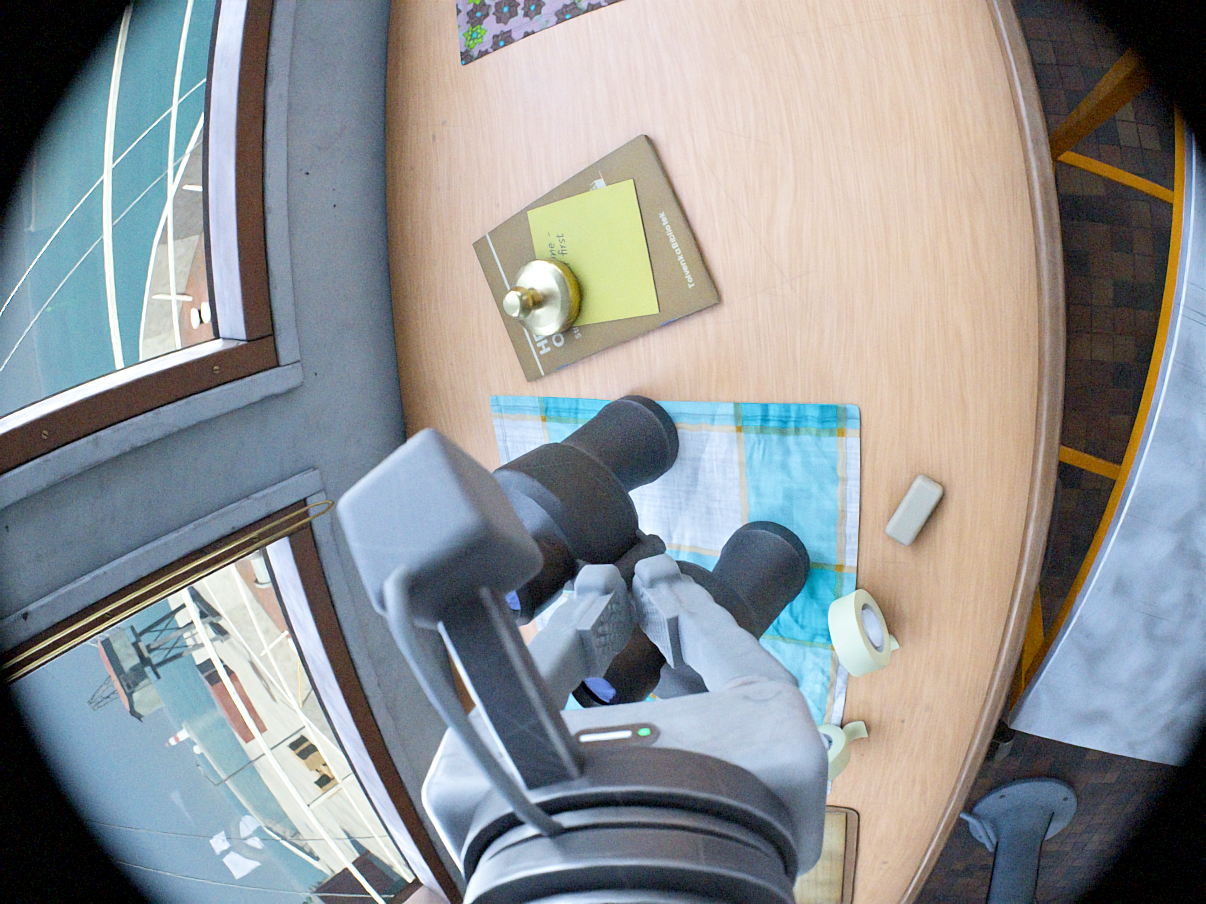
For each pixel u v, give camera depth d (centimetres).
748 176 32.0
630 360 40.7
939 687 35.2
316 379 47.3
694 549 42.8
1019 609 28.2
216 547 39.9
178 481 36.7
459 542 8.2
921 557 33.6
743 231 33.5
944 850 139.0
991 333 27.4
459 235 45.3
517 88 37.8
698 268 35.3
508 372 47.0
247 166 35.6
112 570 30.9
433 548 8.3
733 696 12.2
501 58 37.6
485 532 8.3
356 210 46.7
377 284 50.9
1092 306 84.3
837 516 35.9
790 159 30.3
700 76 31.1
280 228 39.7
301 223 42.2
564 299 39.4
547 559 27.9
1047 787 111.2
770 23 27.5
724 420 38.2
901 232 28.5
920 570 33.9
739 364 36.5
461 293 47.1
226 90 33.2
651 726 11.6
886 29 24.1
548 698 9.4
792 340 34.2
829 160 29.2
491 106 39.5
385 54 43.4
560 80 35.9
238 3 29.7
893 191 27.9
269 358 42.1
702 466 40.2
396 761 61.1
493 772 7.5
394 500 8.8
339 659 53.0
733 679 14.8
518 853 7.9
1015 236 24.8
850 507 35.3
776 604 33.7
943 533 32.4
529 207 40.3
